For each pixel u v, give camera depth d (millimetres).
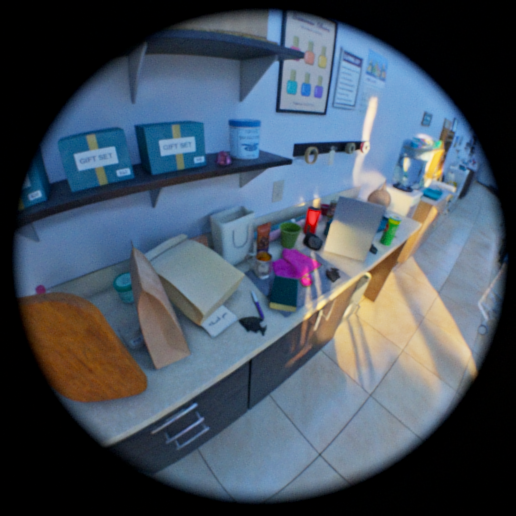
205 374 605
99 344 377
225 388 793
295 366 1304
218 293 700
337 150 1333
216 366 627
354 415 1261
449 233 3372
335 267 1028
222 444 1114
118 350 404
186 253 761
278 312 801
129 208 763
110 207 718
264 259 962
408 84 1510
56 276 696
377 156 1745
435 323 1859
